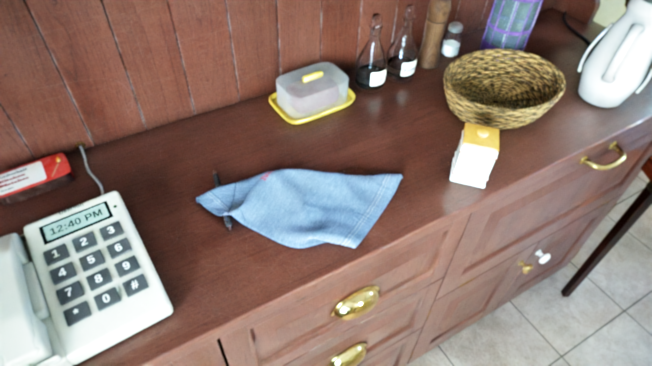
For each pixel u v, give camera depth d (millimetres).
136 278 574
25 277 565
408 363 1310
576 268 1661
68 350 519
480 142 704
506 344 1452
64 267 572
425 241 785
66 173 728
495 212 867
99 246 598
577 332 1486
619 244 1743
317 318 750
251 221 690
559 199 1008
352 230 677
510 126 853
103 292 559
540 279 1491
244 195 726
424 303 1000
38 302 541
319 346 839
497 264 1097
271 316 655
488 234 923
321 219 690
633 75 851
